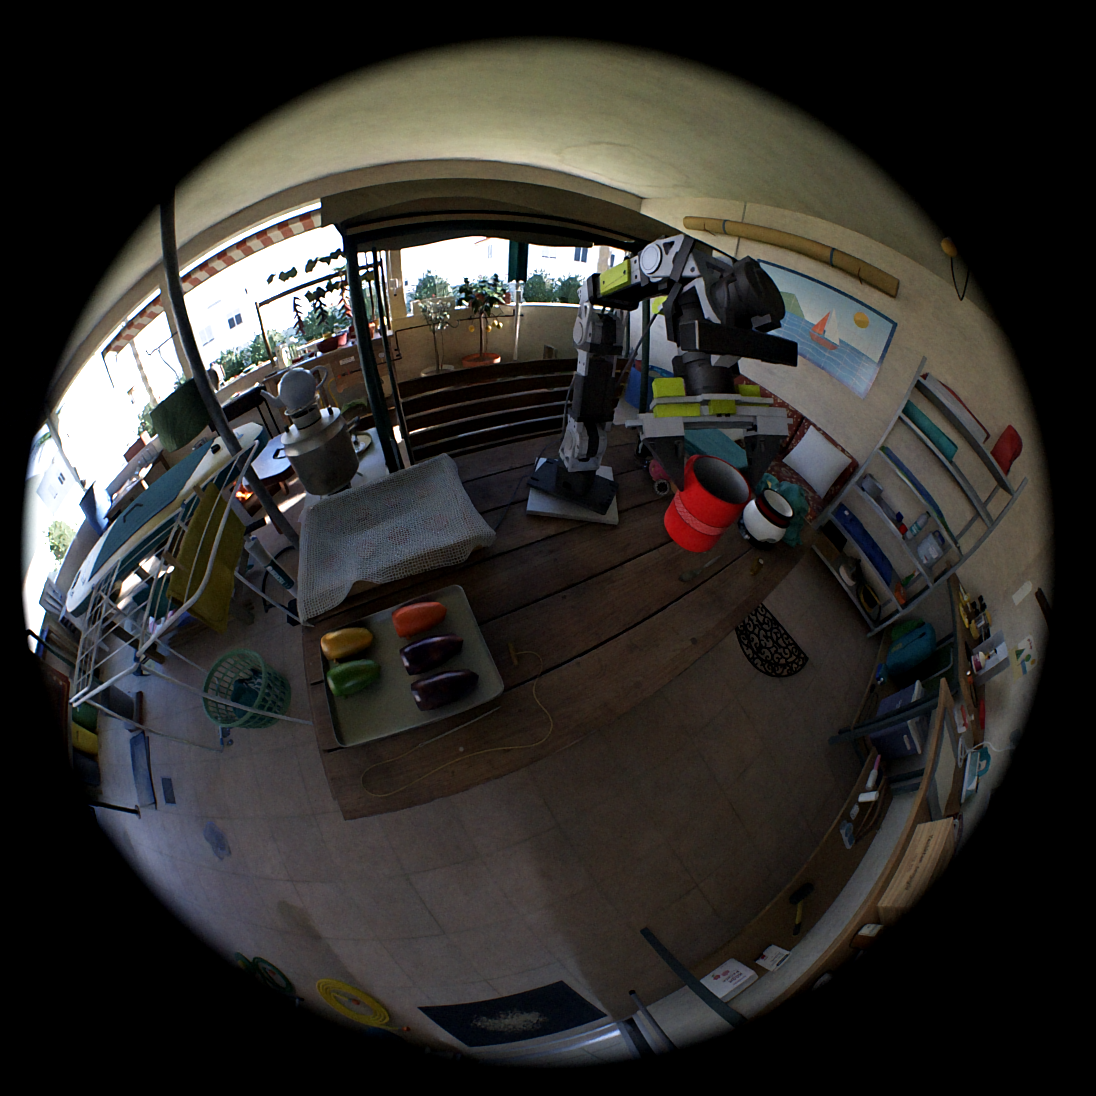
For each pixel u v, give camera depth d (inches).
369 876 20.35
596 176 46.12
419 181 9.24
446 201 14.95
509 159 35.81
